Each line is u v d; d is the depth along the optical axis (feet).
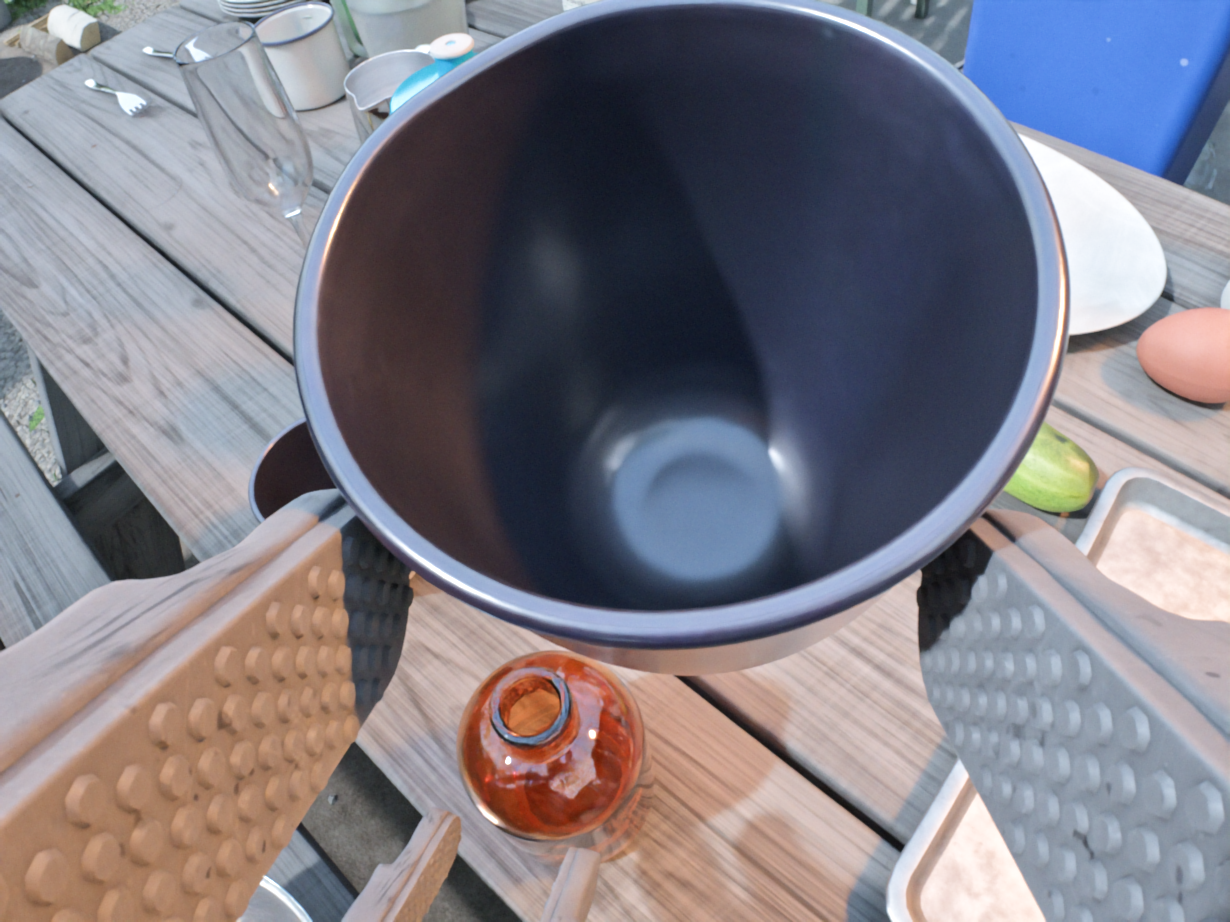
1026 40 4.129
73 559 2.979
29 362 5.914
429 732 1.374
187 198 2.459
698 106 0.377
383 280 0.347
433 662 1.451
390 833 3.632
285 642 0.230
